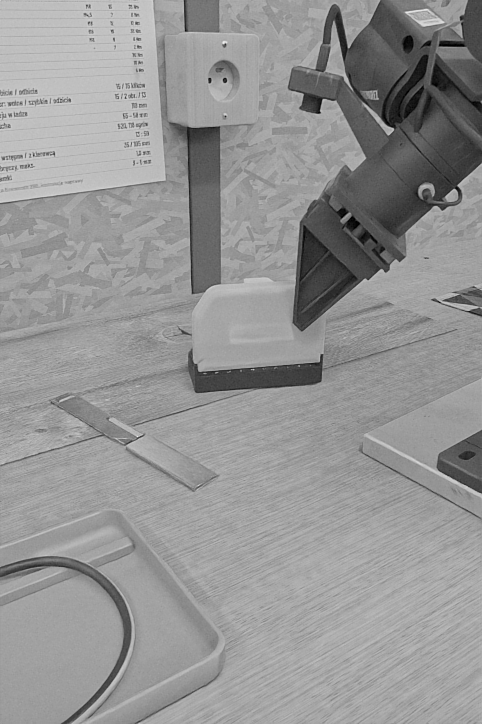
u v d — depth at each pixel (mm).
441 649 330
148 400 561
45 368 616
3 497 440
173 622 340
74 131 675
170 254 788
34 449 490
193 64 664
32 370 612
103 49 663
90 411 539
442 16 890
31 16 617
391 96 489
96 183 706
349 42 823
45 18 624
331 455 489
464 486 427
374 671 318
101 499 438
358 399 569
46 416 534
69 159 682
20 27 615
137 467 473
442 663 322
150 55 691
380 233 476
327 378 606
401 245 498
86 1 639
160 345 667
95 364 625
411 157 472
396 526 416
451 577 376
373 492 448
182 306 771
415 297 812
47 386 583
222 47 674
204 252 809
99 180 707
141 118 709
